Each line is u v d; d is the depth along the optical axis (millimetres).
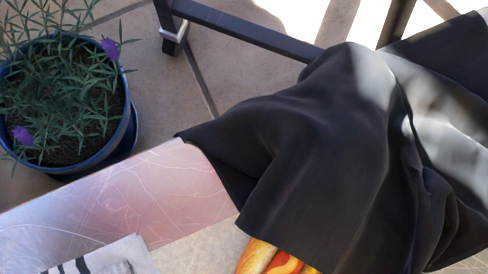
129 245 600
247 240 607
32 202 621
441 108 619
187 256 605
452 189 583
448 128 610
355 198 566
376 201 600
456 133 607
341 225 559
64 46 1376
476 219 594
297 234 554
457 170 614
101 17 1560
